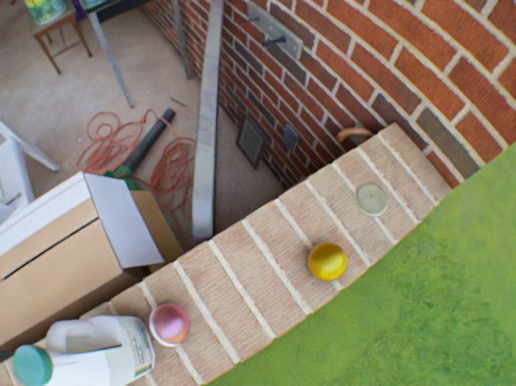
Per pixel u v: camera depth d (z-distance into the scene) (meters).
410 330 1.345
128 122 1.630
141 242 0.728
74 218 0.652
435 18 0.382
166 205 1.429
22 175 1.037
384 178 0.555
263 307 0.454
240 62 1.140
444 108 0.472
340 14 0.564
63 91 1.762
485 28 0.313
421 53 0.451
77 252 0.619
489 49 0.327
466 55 0.374
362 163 0.564
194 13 1.252
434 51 0.423
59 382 0.207
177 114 1.675
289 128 1.072
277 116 1.124
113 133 1.617
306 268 0.480
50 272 0.596
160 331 0.375
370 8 0.487
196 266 0.477
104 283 0.596
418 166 0.566
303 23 0.691
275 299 0.459
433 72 0.451
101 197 0.705
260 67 1.022
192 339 0.429
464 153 0.479
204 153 0.521
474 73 0.376
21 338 0.565
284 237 0.500
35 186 1.468
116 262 0.616
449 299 1.413
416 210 0.527
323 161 1.007
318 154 1.012
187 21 1.388
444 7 0.354
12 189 1.006
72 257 0.614
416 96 0.518
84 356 0.240
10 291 0.567
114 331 0.323
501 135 0.384
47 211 0.656
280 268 0.482
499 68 0.331
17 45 2.039
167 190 1.471
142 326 0.411
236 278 0.474
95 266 0.609
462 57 0.380
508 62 0.311
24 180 1.034
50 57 1.659
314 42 0.698
